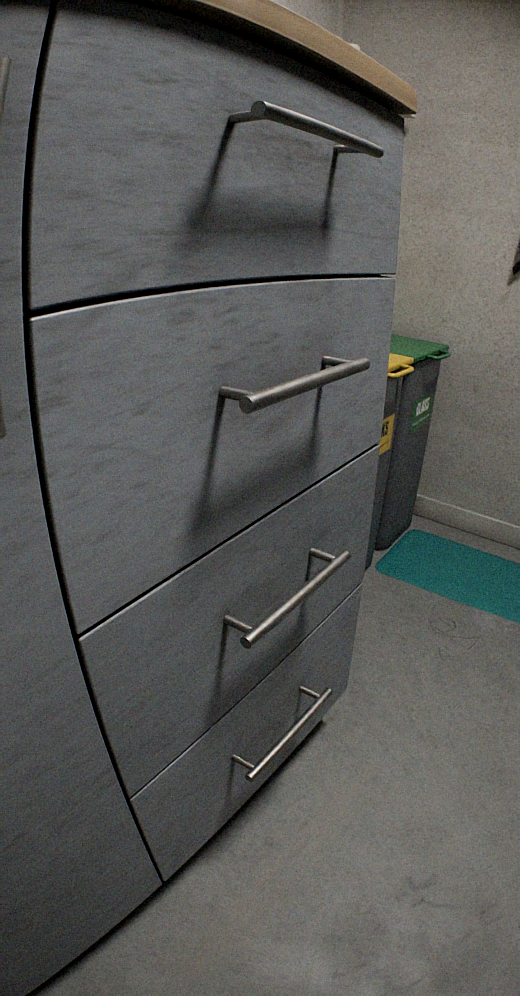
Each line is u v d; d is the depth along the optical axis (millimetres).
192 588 383
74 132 186
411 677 930
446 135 1015
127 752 367
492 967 427
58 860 319
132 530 315
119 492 297
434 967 442
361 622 1065
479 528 1376
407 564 1246
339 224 398
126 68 187
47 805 301
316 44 270
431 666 955
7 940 273
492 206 1043
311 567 542
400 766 753
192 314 301
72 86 170
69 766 314
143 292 285
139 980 409
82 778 328
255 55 249
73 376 245
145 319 272
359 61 317
